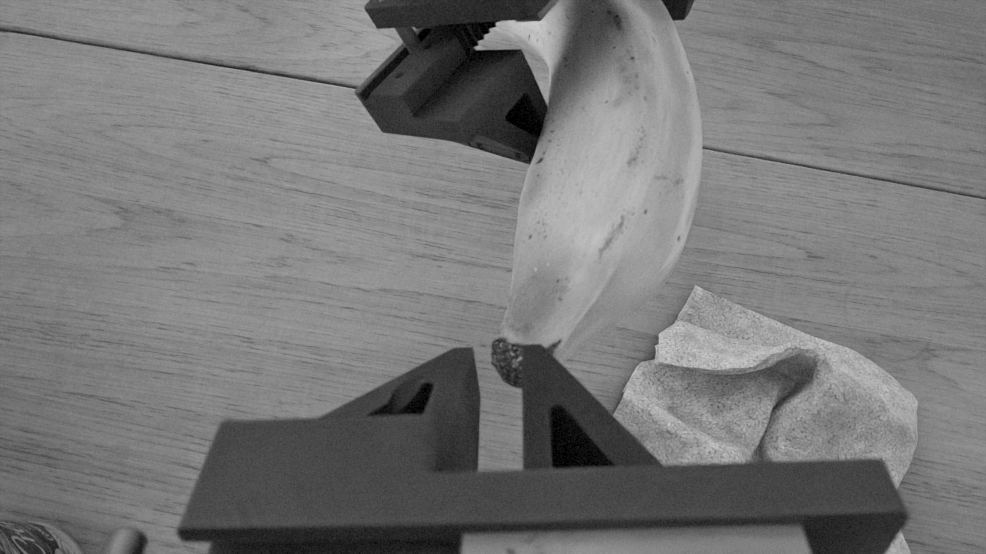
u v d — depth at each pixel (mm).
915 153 526
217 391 419
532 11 158
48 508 386
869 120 536
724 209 494
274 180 481
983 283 483
